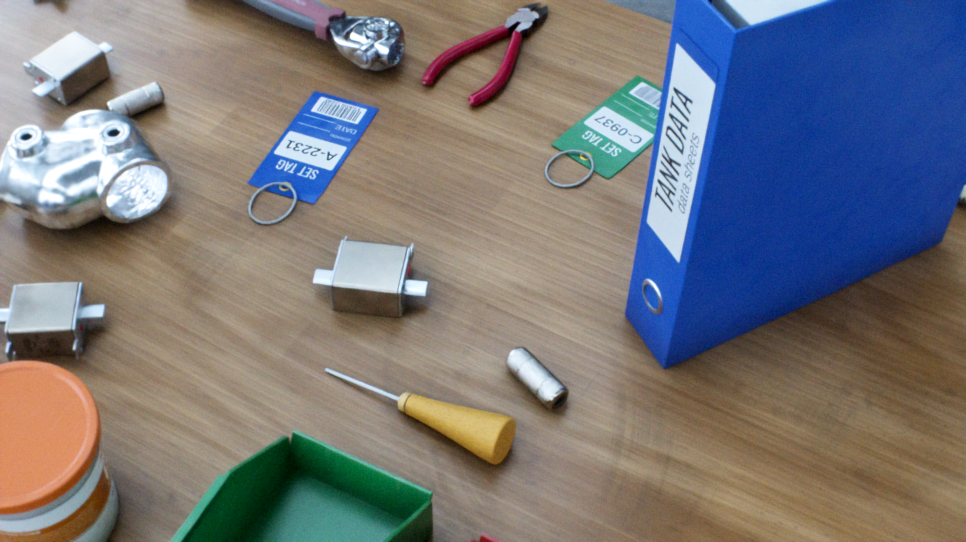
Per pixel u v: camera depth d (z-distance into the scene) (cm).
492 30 109.7
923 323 89.9
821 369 87.1
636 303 87.4
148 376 85.6
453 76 107.2
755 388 85.9
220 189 97.7
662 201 78.7
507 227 95.6
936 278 92.9
